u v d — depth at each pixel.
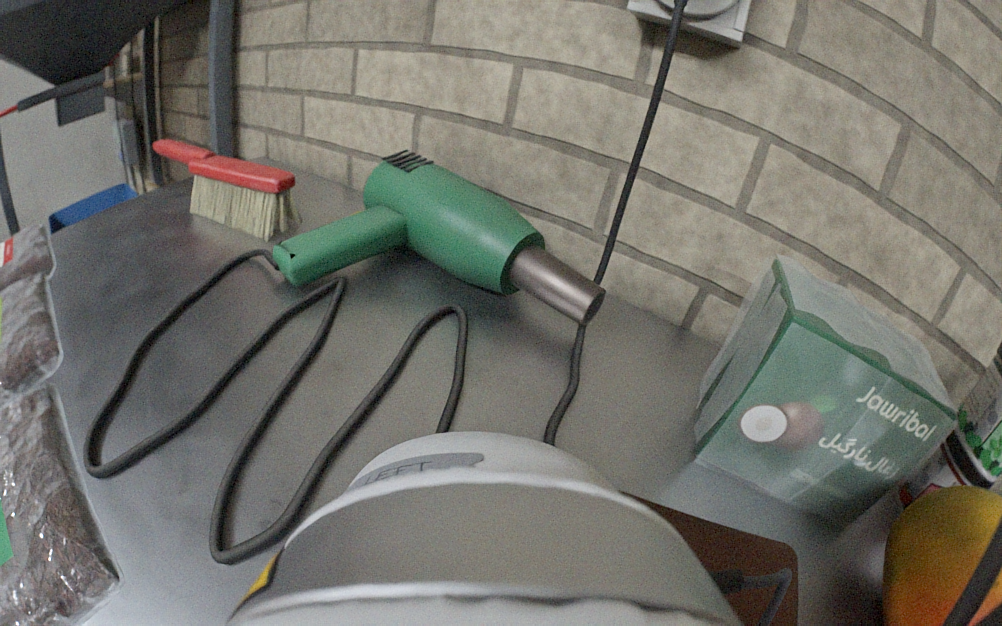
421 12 0.329
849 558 0.158
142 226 0.341
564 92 0.305
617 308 0.346
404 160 0.339
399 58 0.368
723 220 0.284
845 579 0.146
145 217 0.359
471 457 0.081
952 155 0.141
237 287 0.285
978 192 0.134
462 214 0.295
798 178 0.235
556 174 0.346
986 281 0.149
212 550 0.128
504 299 0.328
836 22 0.159
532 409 0.238
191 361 0.216
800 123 0.215
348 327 0.270
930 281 0.190
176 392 0.195
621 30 0.255
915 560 0.100
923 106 0.143
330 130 0.467
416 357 0.258
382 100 0.404
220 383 0.204
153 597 0.104
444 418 0.215
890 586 0.110
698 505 0.194
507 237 0.286
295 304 0.271
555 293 0.277
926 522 0.107
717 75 0.235
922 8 0.101
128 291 0.254
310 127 0.484
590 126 0.309
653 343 0.313
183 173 0.806
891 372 0.135
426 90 0.371
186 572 0.120
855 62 0.166
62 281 0.243
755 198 0.262
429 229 0.308
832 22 0.161
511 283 0.308
